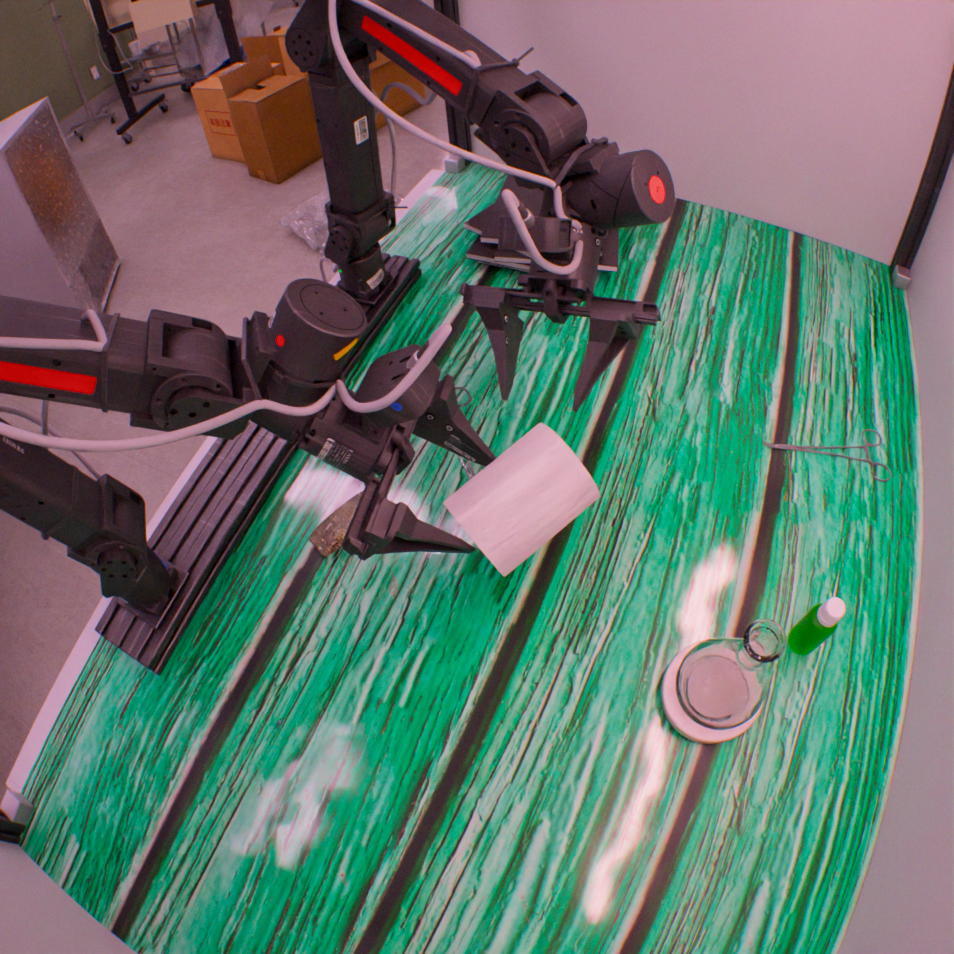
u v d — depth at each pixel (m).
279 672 0.582
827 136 0.759
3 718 1.223
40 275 1.724
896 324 0.793
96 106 3.627
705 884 0.435
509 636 0.590
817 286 0.844
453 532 0.658
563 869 0.460
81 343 0.329
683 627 0.579
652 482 0.674
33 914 0.339
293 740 0.542
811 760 0.486
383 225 0.739
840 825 0.443
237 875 0.463
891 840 0.399
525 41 0.850
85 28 3.139
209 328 0.428
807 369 0.751
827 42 0.636
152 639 0.579
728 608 0.585
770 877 0.428
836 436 0.688
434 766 0.523
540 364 0.780
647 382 0.753
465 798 0.505
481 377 0.775
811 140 0.779
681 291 0.844
